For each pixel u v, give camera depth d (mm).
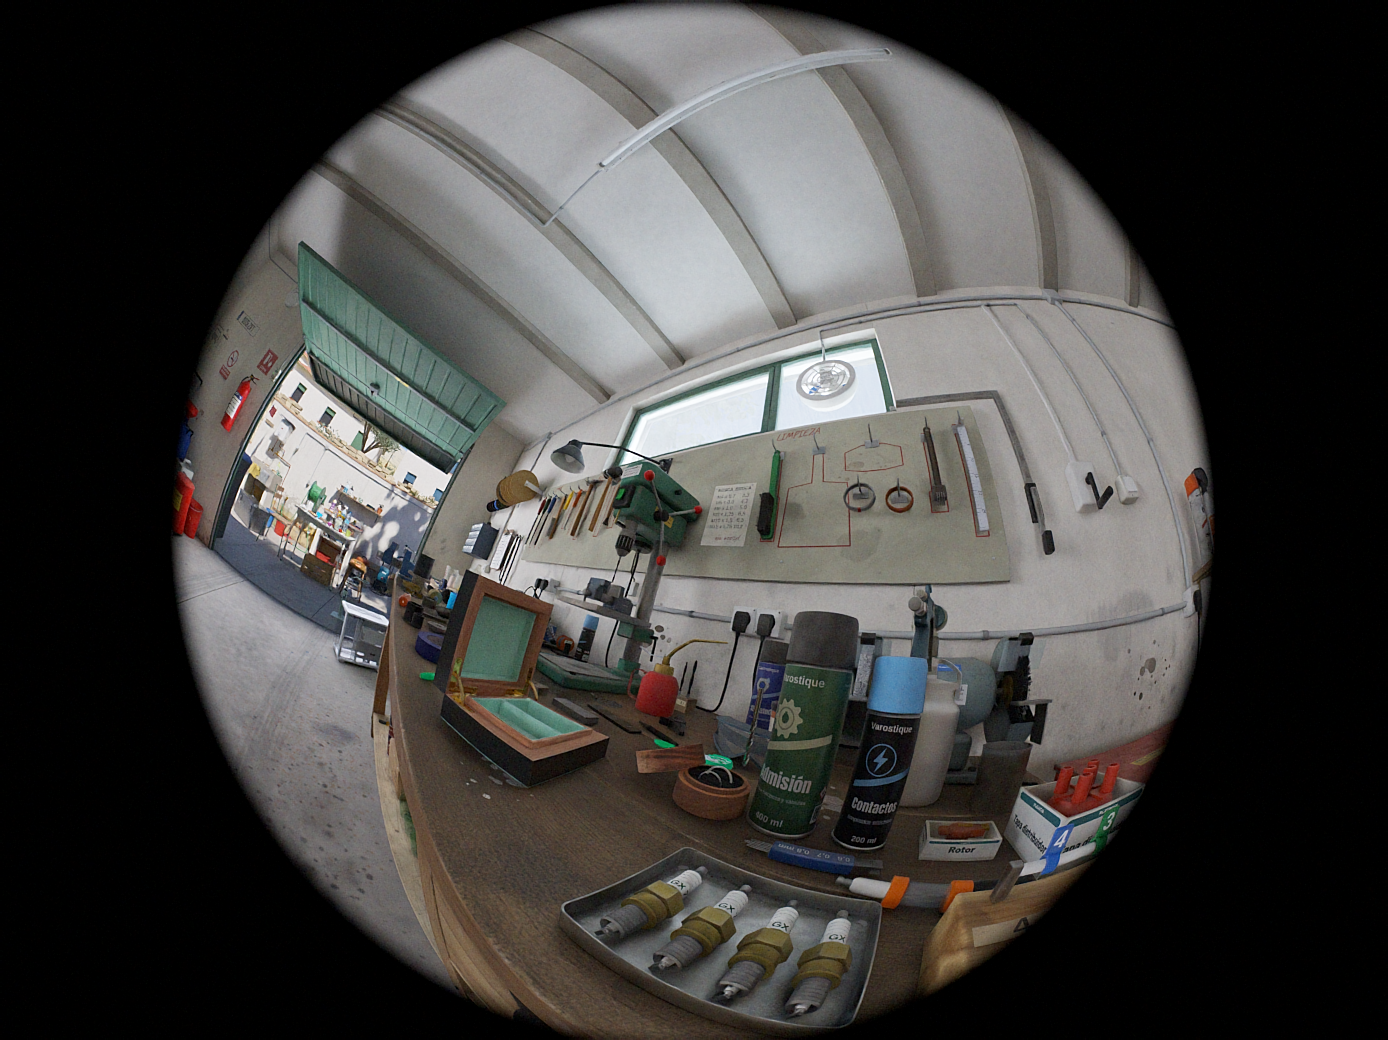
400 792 455
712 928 55
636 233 998
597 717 396
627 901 69
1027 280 504
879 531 649
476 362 1926
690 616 867
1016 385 534
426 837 67
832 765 197
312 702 553
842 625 236
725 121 461
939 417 651
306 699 525
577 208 873
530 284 1285
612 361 1795
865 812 151
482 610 281
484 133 366
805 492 816
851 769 350
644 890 78
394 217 591
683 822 180
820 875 109
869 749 181
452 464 2550
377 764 513
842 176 569
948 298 763
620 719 438
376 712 809
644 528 861
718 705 672
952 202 443
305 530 2599
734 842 158
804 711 214
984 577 457
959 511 543
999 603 433
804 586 733
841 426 836
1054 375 438
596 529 1330
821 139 447
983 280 660
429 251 918
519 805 137
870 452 745
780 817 176
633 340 1613
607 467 1650
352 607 1346
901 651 532
